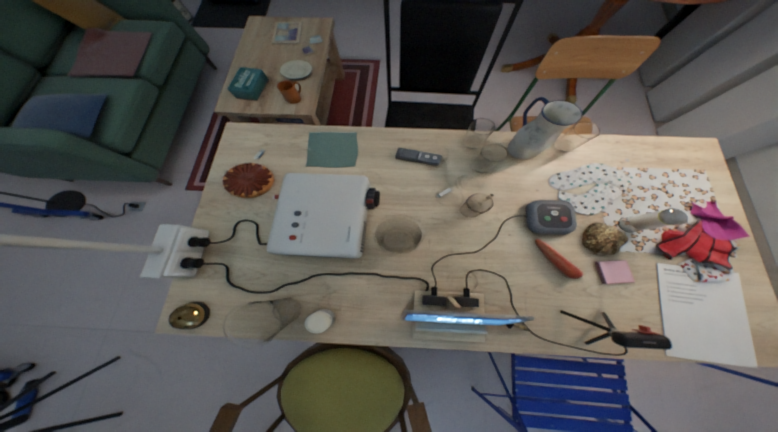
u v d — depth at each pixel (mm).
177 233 587
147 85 1286
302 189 618
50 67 1295
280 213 599
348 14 1991
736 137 1257
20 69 1186
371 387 824
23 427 1163
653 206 694
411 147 763
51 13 1262
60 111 1086
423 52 901
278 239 580
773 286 1284
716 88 1326
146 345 1265
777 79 1094
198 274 652
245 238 681
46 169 1219
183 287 642
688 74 1448
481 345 593
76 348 1264
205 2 2049
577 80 1760
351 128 787
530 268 647
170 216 1478
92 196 1524
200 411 1175
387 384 830
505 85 1753
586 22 1935
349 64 1822
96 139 1154
